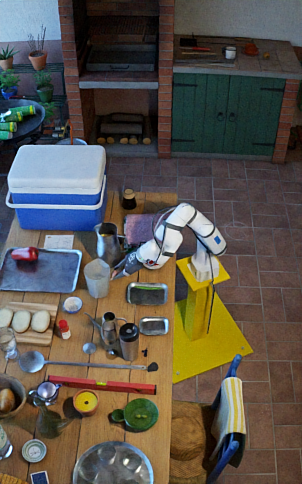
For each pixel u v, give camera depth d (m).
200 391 2.875
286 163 4.347
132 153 4.361
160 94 3.912
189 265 2.713
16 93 4.178
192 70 3.710
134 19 3.988
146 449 1.887
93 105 4.638
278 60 3.815
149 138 4.396
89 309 2.352
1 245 3.050
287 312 3.255
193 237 3.724
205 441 2.198
